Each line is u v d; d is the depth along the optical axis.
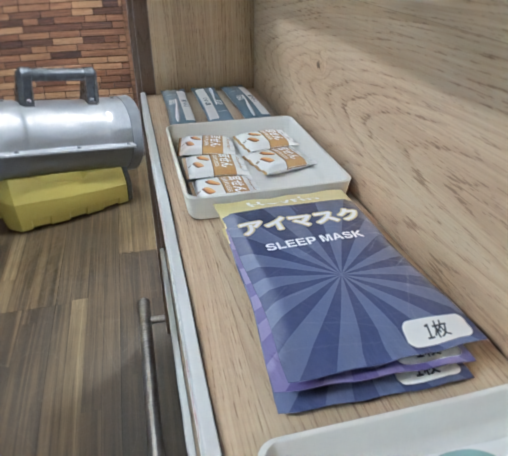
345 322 0.246
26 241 1.442
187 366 0.277
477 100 0.270
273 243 0.307
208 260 0.353
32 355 1.050
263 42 0.674
